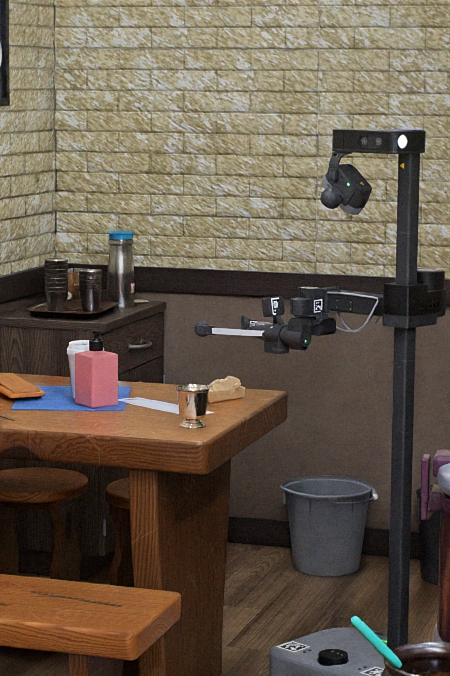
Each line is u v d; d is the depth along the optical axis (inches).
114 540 208.13
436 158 209.93
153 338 217.99
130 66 219.81
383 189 212.15
